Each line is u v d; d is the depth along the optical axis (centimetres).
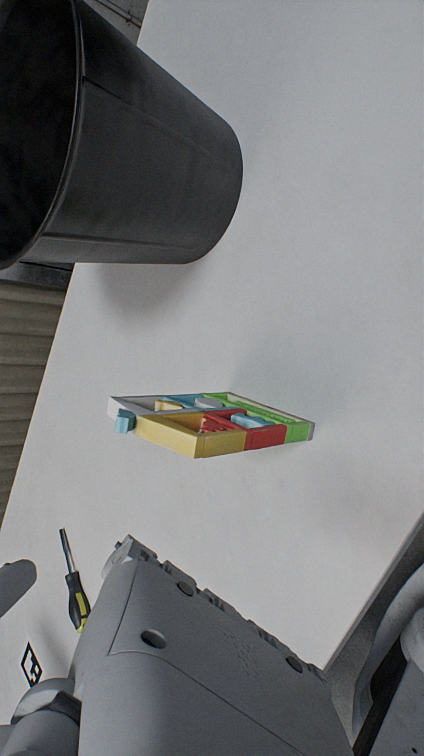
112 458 85.1
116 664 10.4
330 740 12.1
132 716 9.1
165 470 75.3
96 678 10.2
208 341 69.2
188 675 10.8
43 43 60.0
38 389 118.6
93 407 89.5
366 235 52.7
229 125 66.3
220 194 62.4
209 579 68.4
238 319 65.3
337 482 54.8
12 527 112.3
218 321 67.9
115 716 9.2
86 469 90.9
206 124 59.4
